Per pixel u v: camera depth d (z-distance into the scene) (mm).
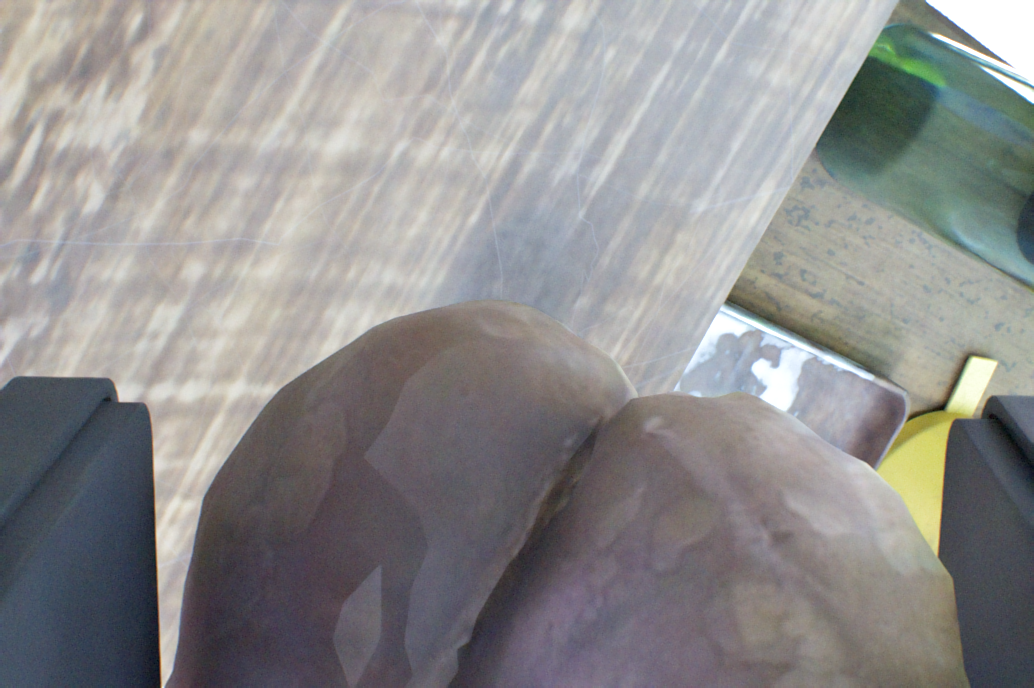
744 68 299
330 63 257
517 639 96
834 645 86
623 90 287
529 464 103
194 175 253
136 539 105
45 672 86
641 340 312
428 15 262
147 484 108
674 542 90
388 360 105
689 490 91
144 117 246
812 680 85
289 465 107
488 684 98
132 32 240
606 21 280
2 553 84
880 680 86
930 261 694
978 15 1546
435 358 104
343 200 268
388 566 101
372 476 103
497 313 107
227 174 256
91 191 246
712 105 298
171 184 252
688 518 91
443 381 104
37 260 246
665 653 89
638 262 304
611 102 287
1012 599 92
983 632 98
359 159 267
